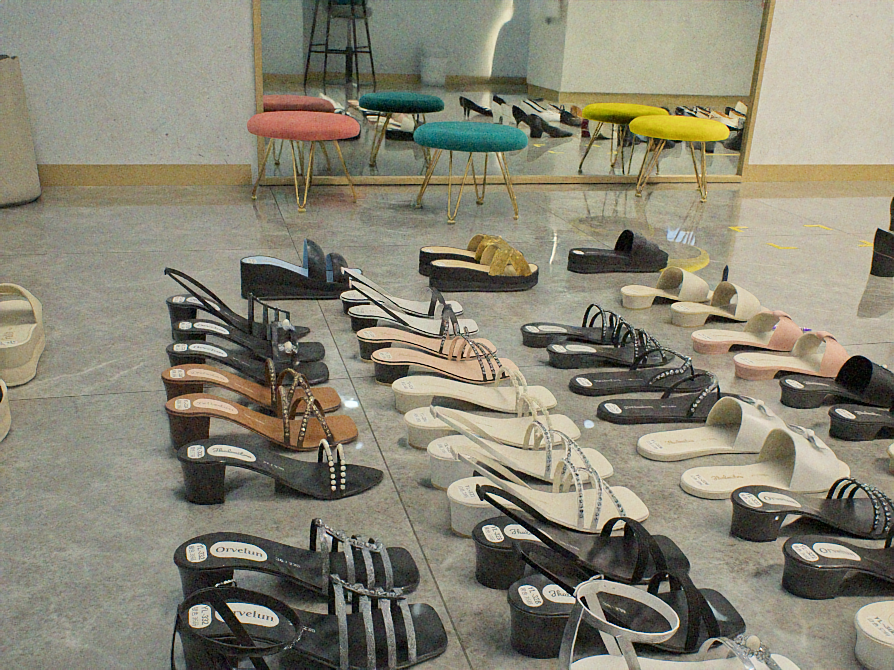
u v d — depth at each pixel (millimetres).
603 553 931
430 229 2322
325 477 1061
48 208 2350
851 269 2129
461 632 815
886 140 3377
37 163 2598
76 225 2191
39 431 1151
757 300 1723
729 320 1717
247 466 994
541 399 1302
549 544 860
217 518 976
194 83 2635
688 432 1211
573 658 789
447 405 1285
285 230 2240
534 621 769
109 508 986
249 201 2549
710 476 1093
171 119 2654
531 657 787
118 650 772
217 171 2742
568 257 1996
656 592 872
